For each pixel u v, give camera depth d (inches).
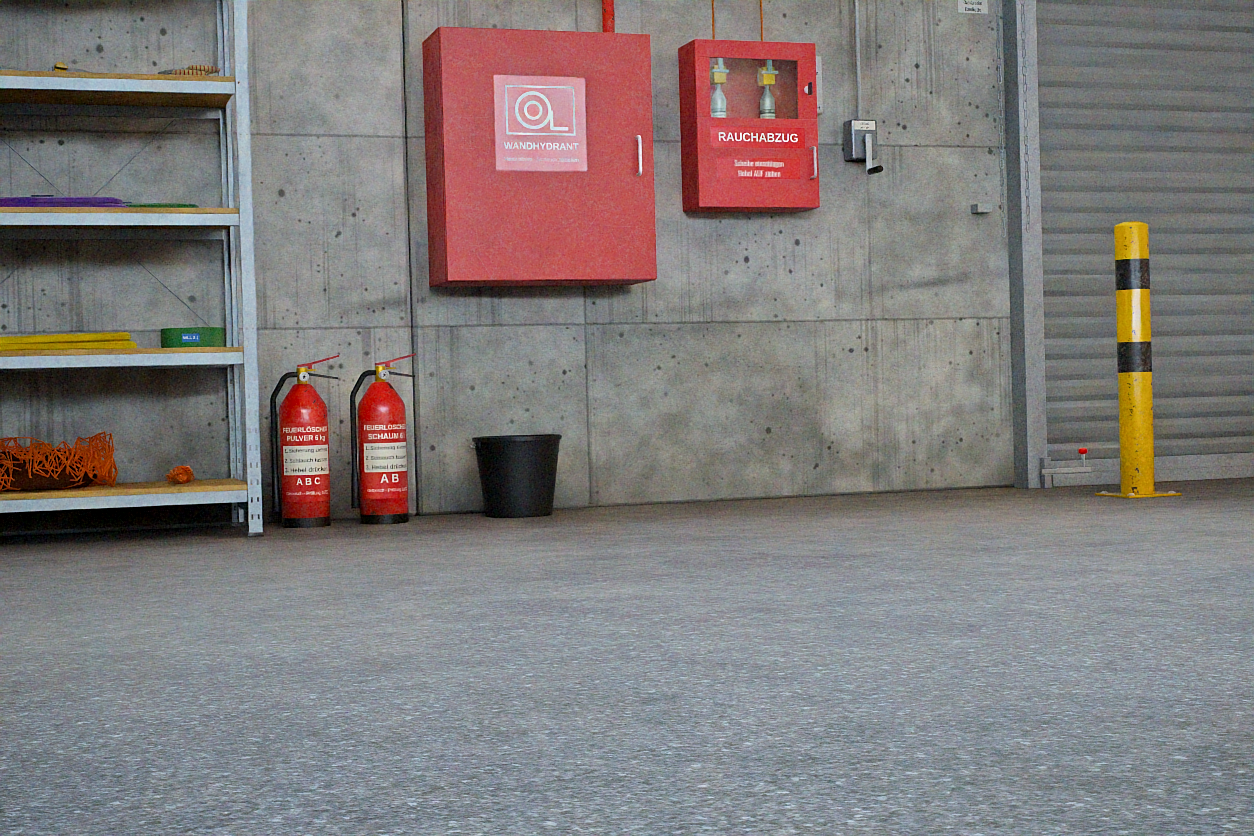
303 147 224.93
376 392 217.42
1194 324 262.23
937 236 252.53
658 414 239.66
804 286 246.21
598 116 225.90
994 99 255.29
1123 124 259.25
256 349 203.01
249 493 202.80
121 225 199.32
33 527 215.03
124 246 218.23
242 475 221.54
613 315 237.67
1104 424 257.31
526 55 222.97
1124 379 229.37
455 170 220.20
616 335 237.80
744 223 243.44
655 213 239.46
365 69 227.33
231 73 222.15
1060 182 255.62
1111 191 258.50
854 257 248.55
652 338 239.37
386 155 228.19
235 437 221.10
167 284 219.82
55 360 196.70
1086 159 257.34
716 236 242.18
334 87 226.12
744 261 243.45
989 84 255.04
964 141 253.82
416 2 229.35
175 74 201.15
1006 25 254.62
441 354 230.47
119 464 218.11
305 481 214.38
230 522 221.46
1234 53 265.85
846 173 248.14
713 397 242.10
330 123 225.97
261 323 223.36
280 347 224.10
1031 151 252.70
